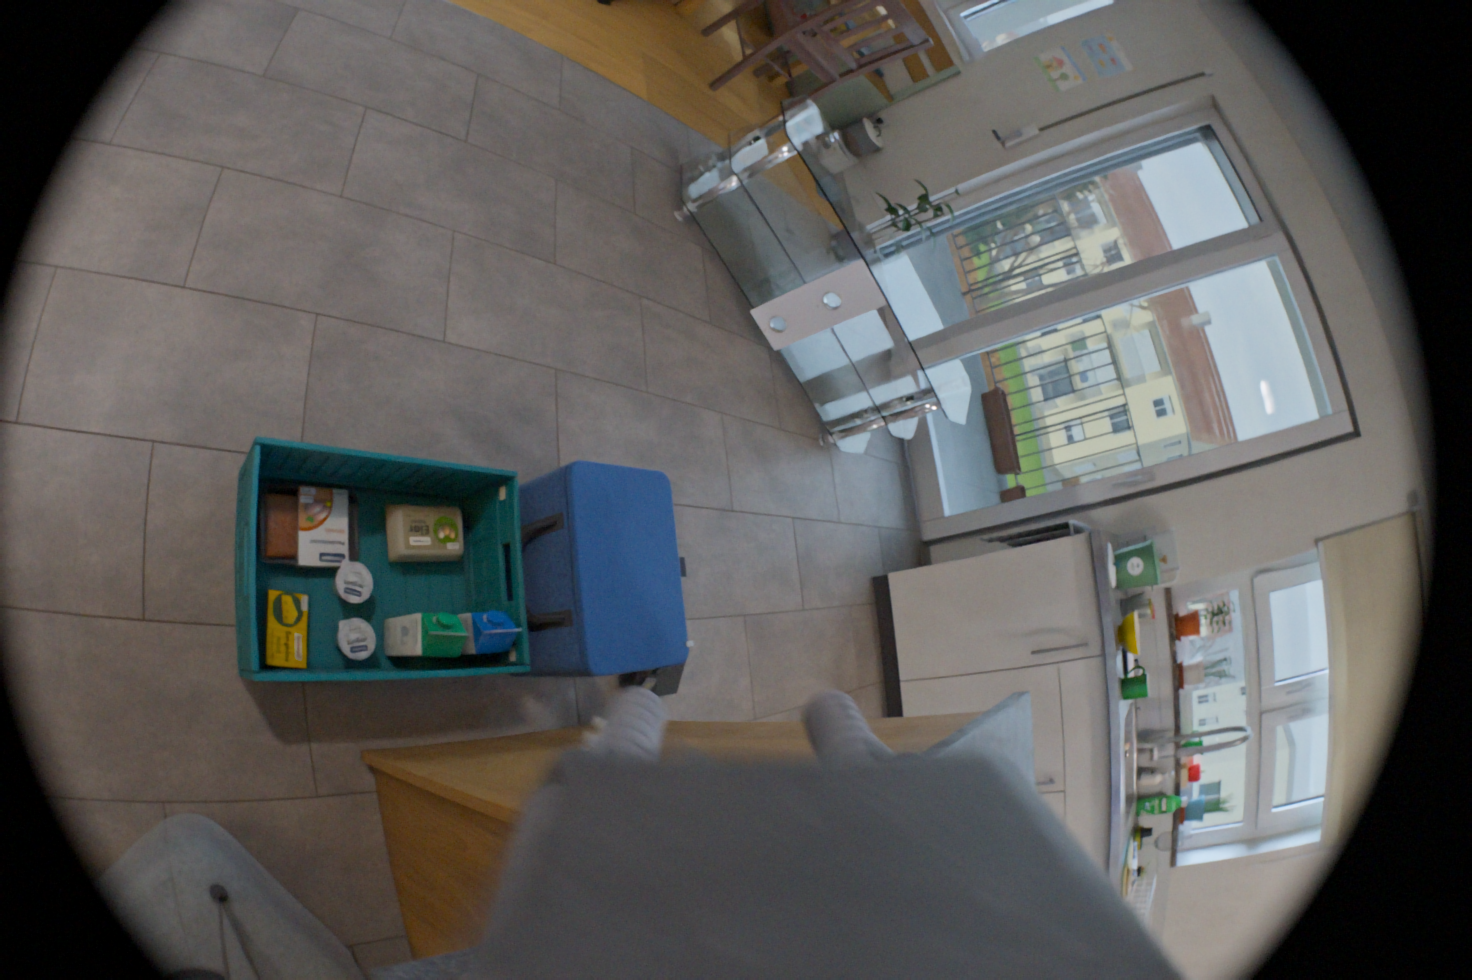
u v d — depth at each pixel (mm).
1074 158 2457
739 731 1069
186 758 718
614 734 127
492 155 1484
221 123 909
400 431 1179
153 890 491
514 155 1542
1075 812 1699
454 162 1387
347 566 965
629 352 1716
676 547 1272
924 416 2878
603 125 1848
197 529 833
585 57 1859
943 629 2137
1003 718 746
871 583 2415
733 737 1010
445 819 765
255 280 974
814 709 147
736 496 1918
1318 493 1610
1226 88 1772
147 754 664
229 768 773
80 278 676
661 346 1819
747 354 2131
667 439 1752
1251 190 1837
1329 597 1525
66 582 619
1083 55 2281
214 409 888
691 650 1641
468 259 1377
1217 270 1933
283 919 635
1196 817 1787
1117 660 1698
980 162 2710
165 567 774
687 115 2241
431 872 803
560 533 1124
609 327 1679
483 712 1177
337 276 1117
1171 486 2127
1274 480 1757
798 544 2102
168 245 826
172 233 833
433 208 1322
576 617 1080
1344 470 1526
